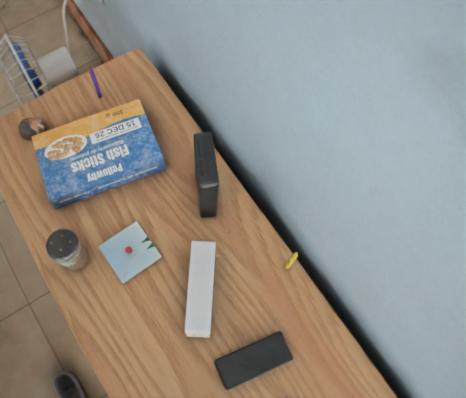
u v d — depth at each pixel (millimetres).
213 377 654
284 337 682
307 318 695
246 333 681
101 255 715
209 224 745
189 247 729
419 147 374
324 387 656
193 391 645
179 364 658
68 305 682
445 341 498
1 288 1120
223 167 786
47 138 746
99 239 725
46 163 728
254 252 731
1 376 1036
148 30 865
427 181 388
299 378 659
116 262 706
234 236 740
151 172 767
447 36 286
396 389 718
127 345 664
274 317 693
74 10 1404
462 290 421
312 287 714
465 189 349
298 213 697
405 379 662
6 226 1185
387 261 528
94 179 721
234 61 605
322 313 699
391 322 604
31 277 1137
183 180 773
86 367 1061
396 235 480
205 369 658
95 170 728
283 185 690
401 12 310
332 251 658
